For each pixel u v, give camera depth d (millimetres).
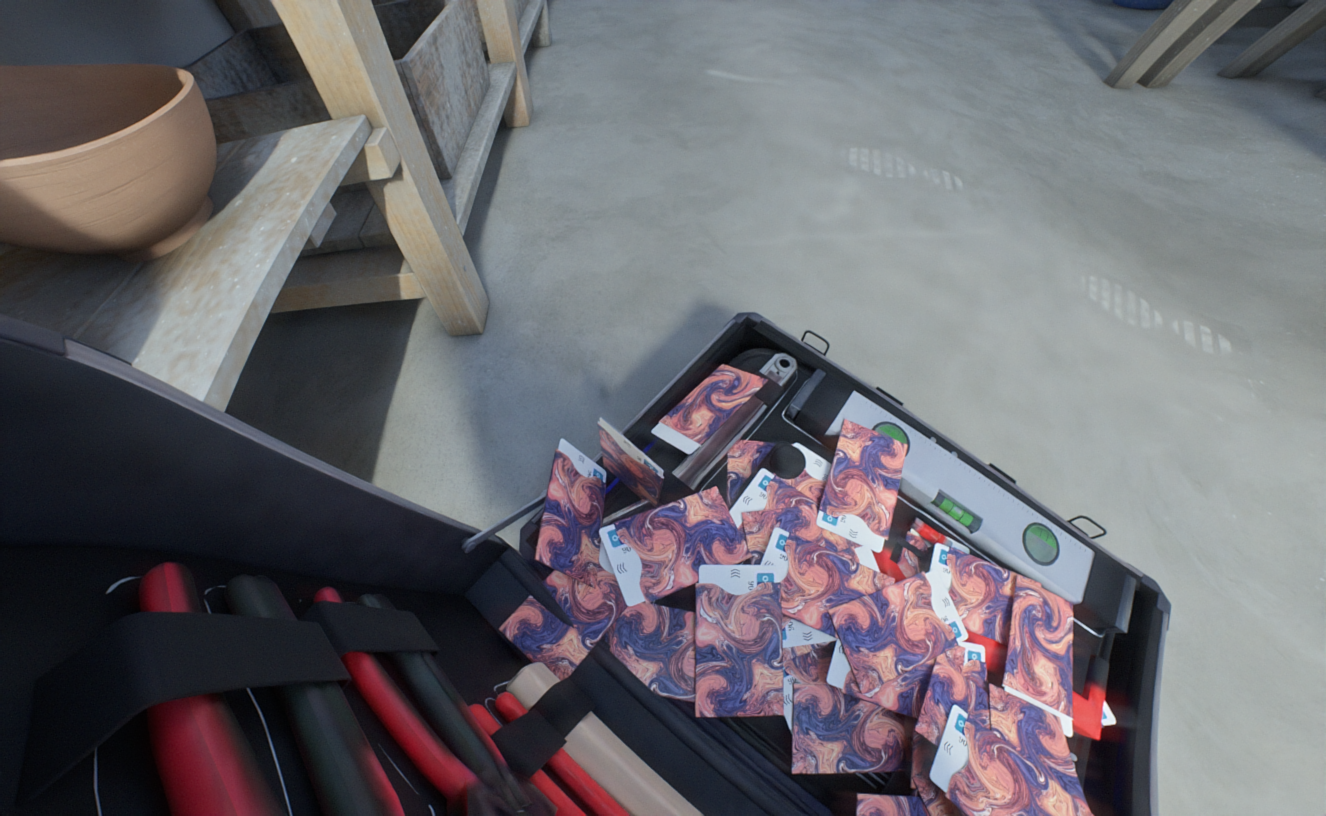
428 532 232
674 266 669
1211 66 1136
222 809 71
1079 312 614
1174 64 1036
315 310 648
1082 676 265
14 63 442
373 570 210
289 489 145
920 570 328
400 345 605
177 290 233
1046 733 237
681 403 419
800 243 692
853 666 266
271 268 241
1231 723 344
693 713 280
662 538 309
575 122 907
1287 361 554
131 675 74
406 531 215
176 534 116
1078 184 805
